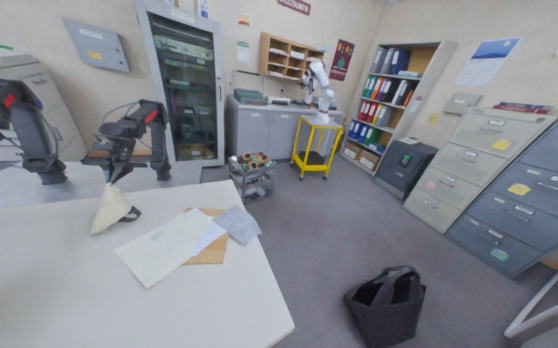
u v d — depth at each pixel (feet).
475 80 7.801
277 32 8.575
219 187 3.459
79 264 2.060
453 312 4.862
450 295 5.219
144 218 2.617
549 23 6.649
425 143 9.273
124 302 1.826
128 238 2.344
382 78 9.695
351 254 5.651
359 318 3.737
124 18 6.473
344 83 11.734
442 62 8.258
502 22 7.305
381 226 7.015
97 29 6.153
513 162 5.792
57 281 1.931
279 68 9.101
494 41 7.426
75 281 1.937
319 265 5.134
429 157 8.025
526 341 4.671
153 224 2.554
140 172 3.793
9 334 1.655
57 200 2.960
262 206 6.782
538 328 5.095
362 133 10.836
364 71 11.742
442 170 7.074
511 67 7.150
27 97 2.877
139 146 8.264
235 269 2.195
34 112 2.986
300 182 8.703
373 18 10.549
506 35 7.233
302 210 6.980
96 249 2.198
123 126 2.457
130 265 2.087
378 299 3.604
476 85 7.784
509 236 6.036
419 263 5.885
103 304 1.806
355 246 5.946
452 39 8.303
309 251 5.459
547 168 5.412
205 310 1.835
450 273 5.821
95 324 1.700
